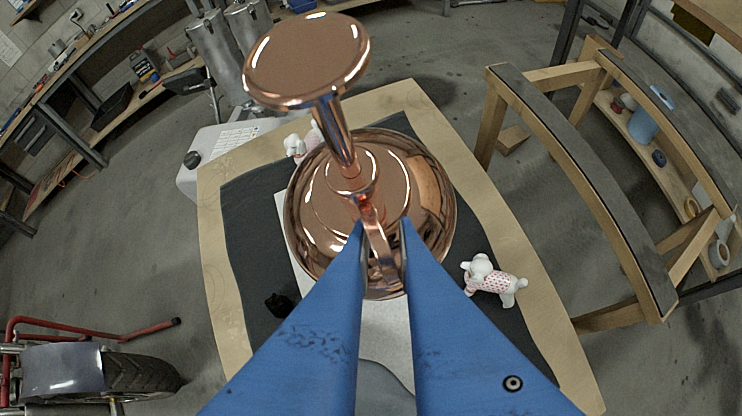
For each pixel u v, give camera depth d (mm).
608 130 1192
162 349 942
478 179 500
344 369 57
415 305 74
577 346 348
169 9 1351
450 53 1550
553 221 1020
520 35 1633
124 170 1514
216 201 547
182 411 811
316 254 151
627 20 835
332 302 76
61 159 1541
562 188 1077
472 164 515
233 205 535
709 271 540
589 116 1244
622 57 803
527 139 1207
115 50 1322
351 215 135
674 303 299
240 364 398
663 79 1393
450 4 1871
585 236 971
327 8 1531
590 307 846
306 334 65
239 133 915
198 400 838
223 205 538
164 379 625
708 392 502
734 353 522
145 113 1802
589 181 426
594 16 1798
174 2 1328
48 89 844
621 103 869
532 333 373
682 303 665
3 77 735
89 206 1438
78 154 1456
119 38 1270
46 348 329
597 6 1797
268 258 477
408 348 387
